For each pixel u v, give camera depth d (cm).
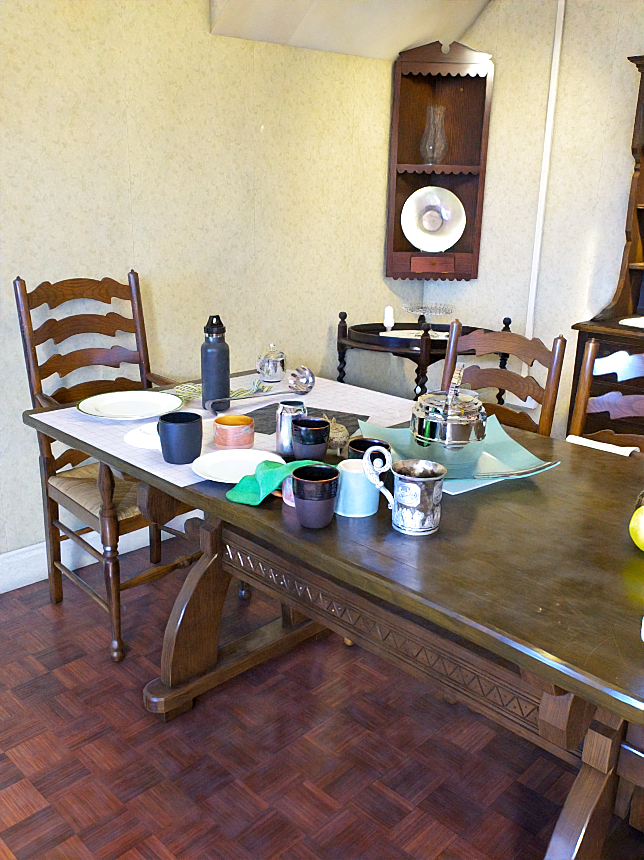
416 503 124.7
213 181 276.8
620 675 90.2
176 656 192.8
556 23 301.4
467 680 144.8
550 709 106.5
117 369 267.0
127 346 267.7
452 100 341.1
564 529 130.2
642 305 297.8
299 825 163.3
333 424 165.0
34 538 259.6
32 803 167.4
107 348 249.0
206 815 165.3
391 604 159.1
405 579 111.8
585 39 296.3
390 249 345.3
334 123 310.2
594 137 301.3
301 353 326.4
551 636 97.9
